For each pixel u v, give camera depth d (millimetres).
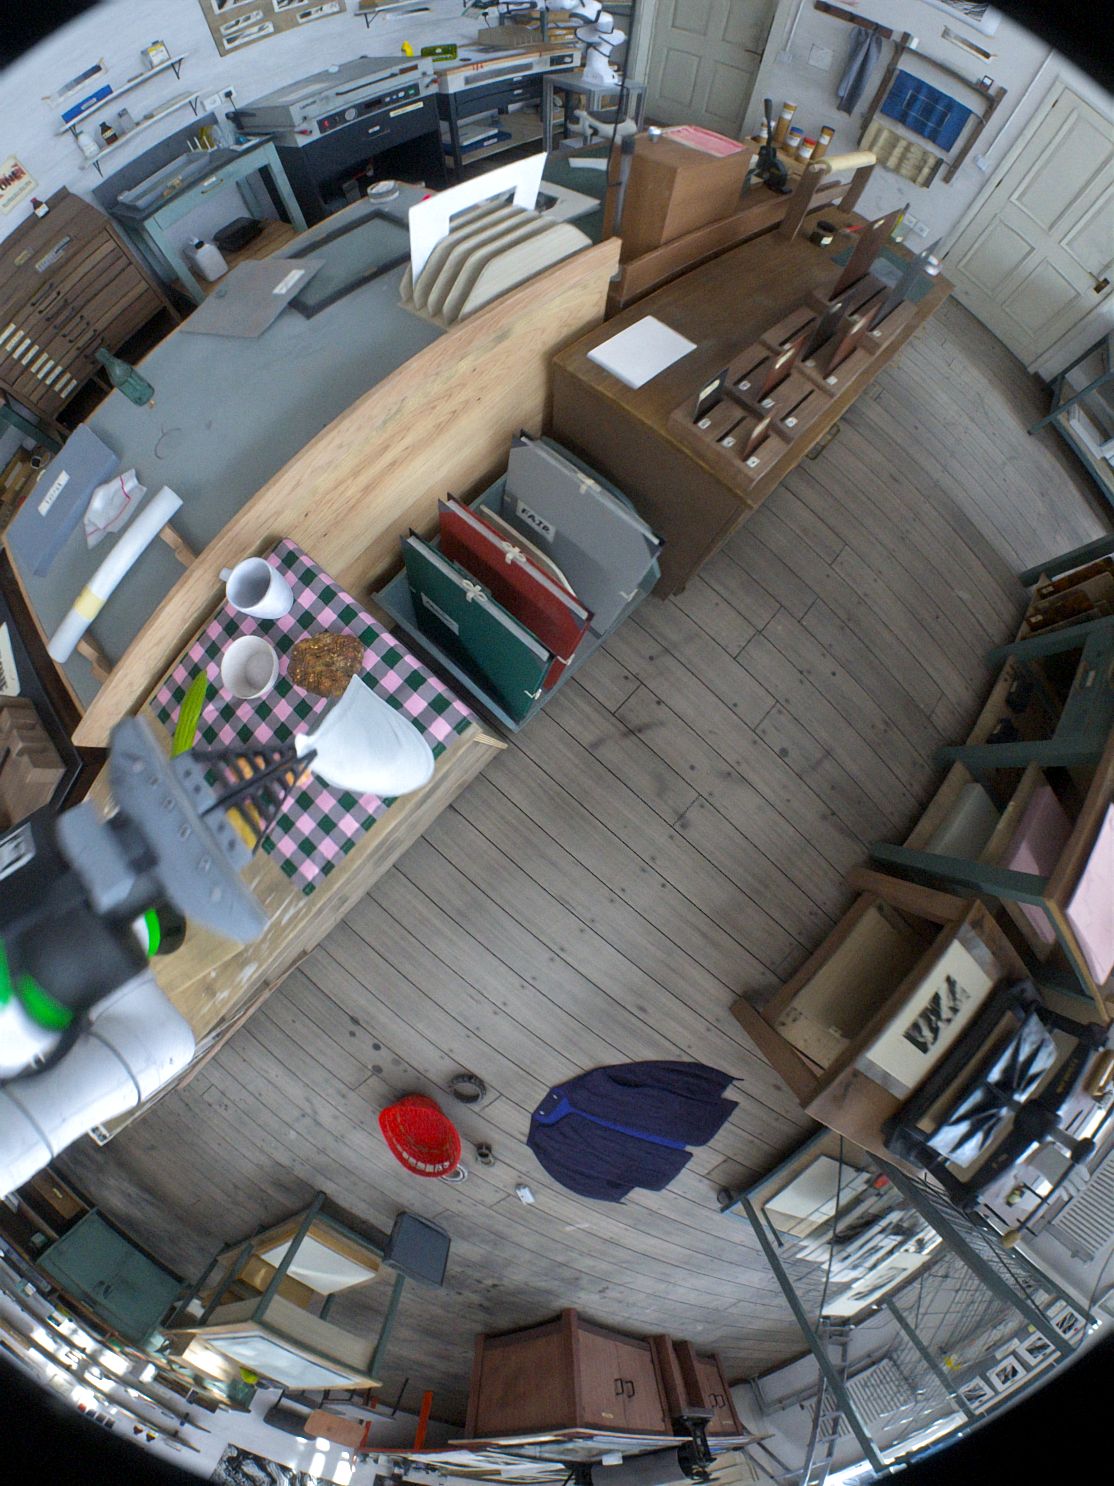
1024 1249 813
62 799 748
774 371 821
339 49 851
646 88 1228
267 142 1014
